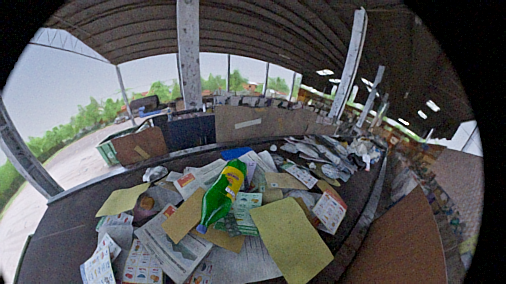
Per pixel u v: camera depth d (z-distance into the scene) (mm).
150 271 249
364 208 506
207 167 571
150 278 232
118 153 643
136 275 224
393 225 222
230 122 918
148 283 220
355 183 733
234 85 27715
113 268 215
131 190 483
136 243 315
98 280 158
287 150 965
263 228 340
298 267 246
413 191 190
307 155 868
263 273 275
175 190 509
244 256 318
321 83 16857
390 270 106
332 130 1647
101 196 528
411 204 171
